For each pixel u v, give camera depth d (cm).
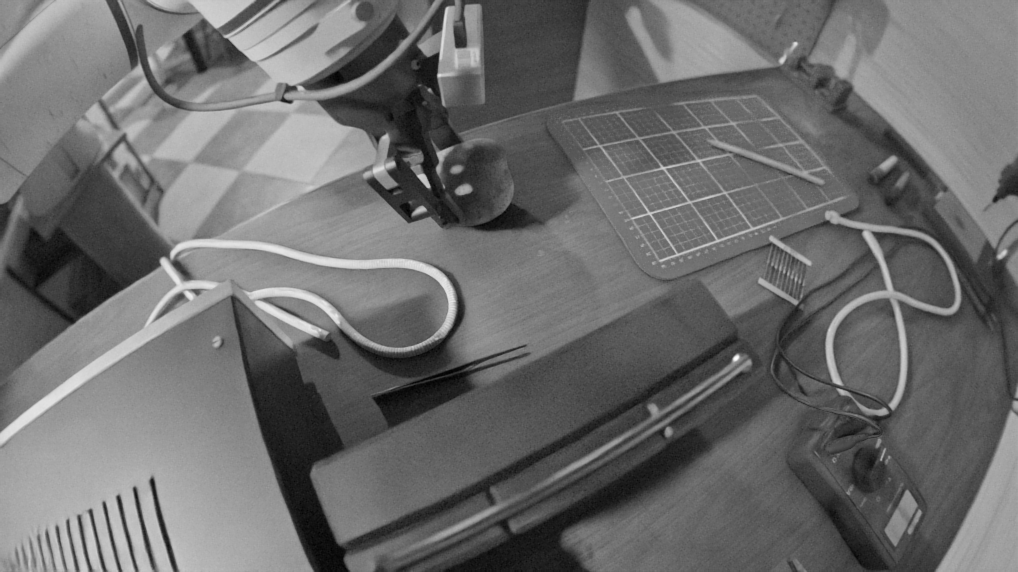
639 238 37.0
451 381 30.4
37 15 7.6
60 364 27.0
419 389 30.0
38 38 8.3
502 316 33.2
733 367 17.6
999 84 32.0
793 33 64.8
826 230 40.3
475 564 24.5
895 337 34.3
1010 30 24.7
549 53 130.8
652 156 42.5
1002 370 32.9
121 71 15.8
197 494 15.3
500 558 24.8
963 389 31.5
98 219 48.6
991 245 41.8
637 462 16.5
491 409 17.2
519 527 15.0
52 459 14.0
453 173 32.7
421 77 24.0
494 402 17.3
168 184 157.6
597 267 35.8
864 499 23.4
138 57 16.5
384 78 21.7
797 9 60.6
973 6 28.9
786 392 28.8
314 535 16.6
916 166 49.3
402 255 35.4
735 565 24.6
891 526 22.1
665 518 26.4
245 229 36.1
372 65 20.7
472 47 21.8
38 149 12.2
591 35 126.5
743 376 18.4
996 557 16.1
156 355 18.4
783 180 42.9
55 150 34.7
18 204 51.2
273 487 16.1
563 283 34.9
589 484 15.9
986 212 44.3
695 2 82.2
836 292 36.3
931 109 47.3
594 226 37.9
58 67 10.5
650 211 38.7
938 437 28.9
